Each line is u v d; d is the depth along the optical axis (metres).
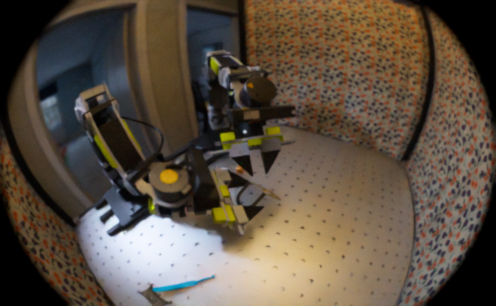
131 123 1.418
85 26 0.576
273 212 0.460
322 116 0.825
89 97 0.188
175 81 1.249
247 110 0.271
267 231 0.403
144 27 0.697
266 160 0.378
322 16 0.455
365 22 0.351
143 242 0.346
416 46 0.255
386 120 0.605
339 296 0.192
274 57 0.756
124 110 1.345
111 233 0.334
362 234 0.346
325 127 0.845
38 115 0.324
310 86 0.762
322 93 0.743
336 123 0.797
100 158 0.307
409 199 0.407
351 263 0.273
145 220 0.418
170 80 1.201
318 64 0.663
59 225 0.212
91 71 2.742
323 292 0.217
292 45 0.664
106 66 1.126
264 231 0.404
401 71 0.409
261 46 0.744
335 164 0.642
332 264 0.286
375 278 0.202
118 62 0.946
